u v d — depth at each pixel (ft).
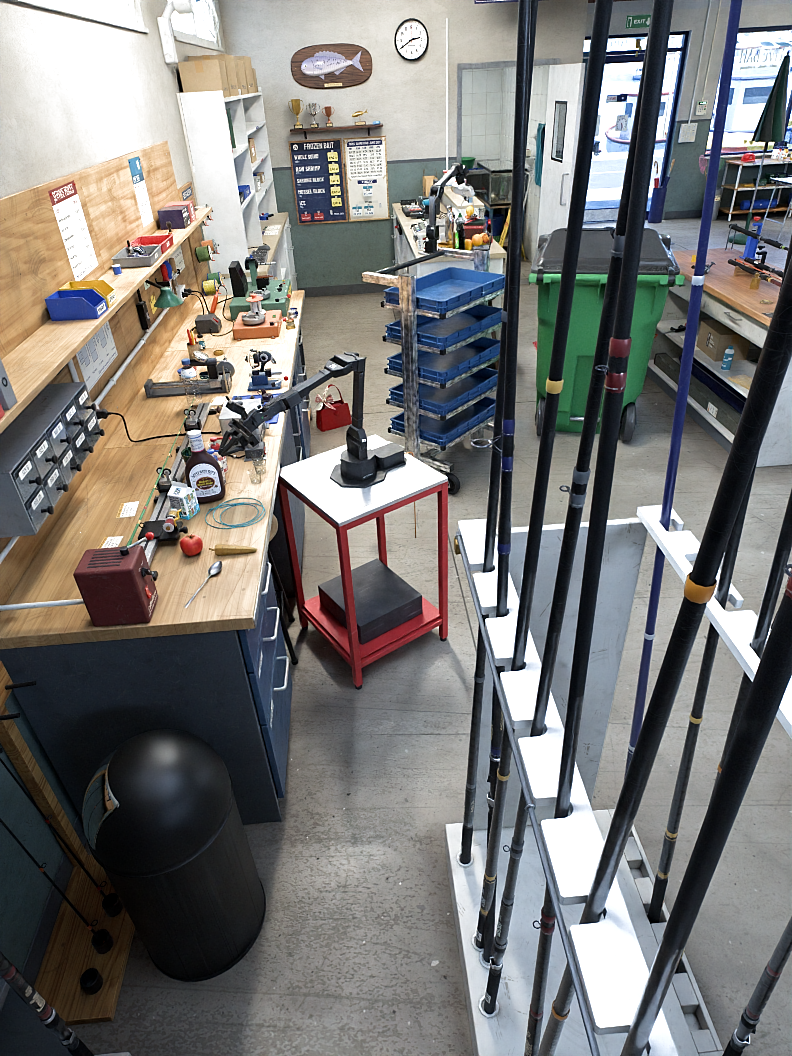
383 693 8.662
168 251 9.814
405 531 11.719
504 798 4.187
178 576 6.075
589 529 2.066
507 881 3.970
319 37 20.408
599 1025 2.124
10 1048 4.802
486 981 5.431
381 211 23.246
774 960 3.656
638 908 5.845
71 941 6.212
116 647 5.651
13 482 5.417
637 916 5.791
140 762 5.042
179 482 7.317
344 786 7.550
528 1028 3.718
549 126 21.756
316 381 7.103
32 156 7.166
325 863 6.818
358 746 7.993
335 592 9.125
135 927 5.809
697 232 30.846
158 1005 5.831
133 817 4.837
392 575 9.377
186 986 5.944
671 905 6.322
